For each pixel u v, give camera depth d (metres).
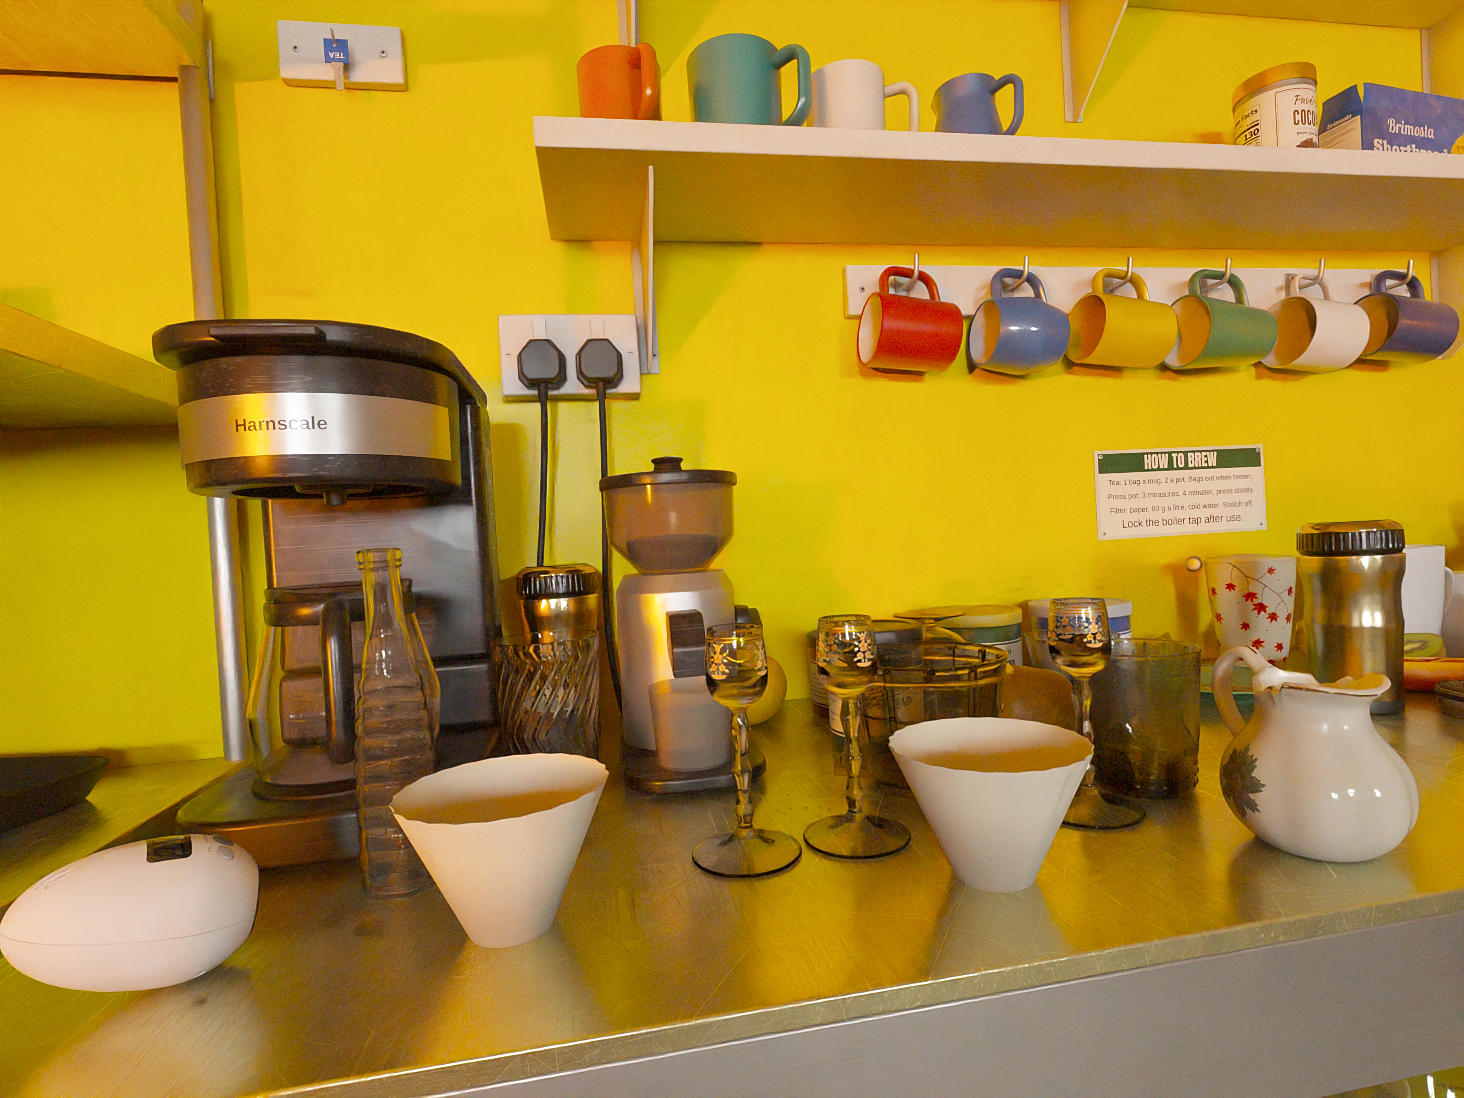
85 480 0.746
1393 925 0.364
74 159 0.743
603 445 0.787
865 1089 0.316
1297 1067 0.354
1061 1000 0.332
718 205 0.762
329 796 0.492
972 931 0.356
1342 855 0.393
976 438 0.916
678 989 0.324
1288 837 0.404
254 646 0.774
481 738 0.623
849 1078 0.315
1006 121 0.920
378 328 0.486
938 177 0.728
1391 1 0.967
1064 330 0.843
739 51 0.702
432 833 0.337
